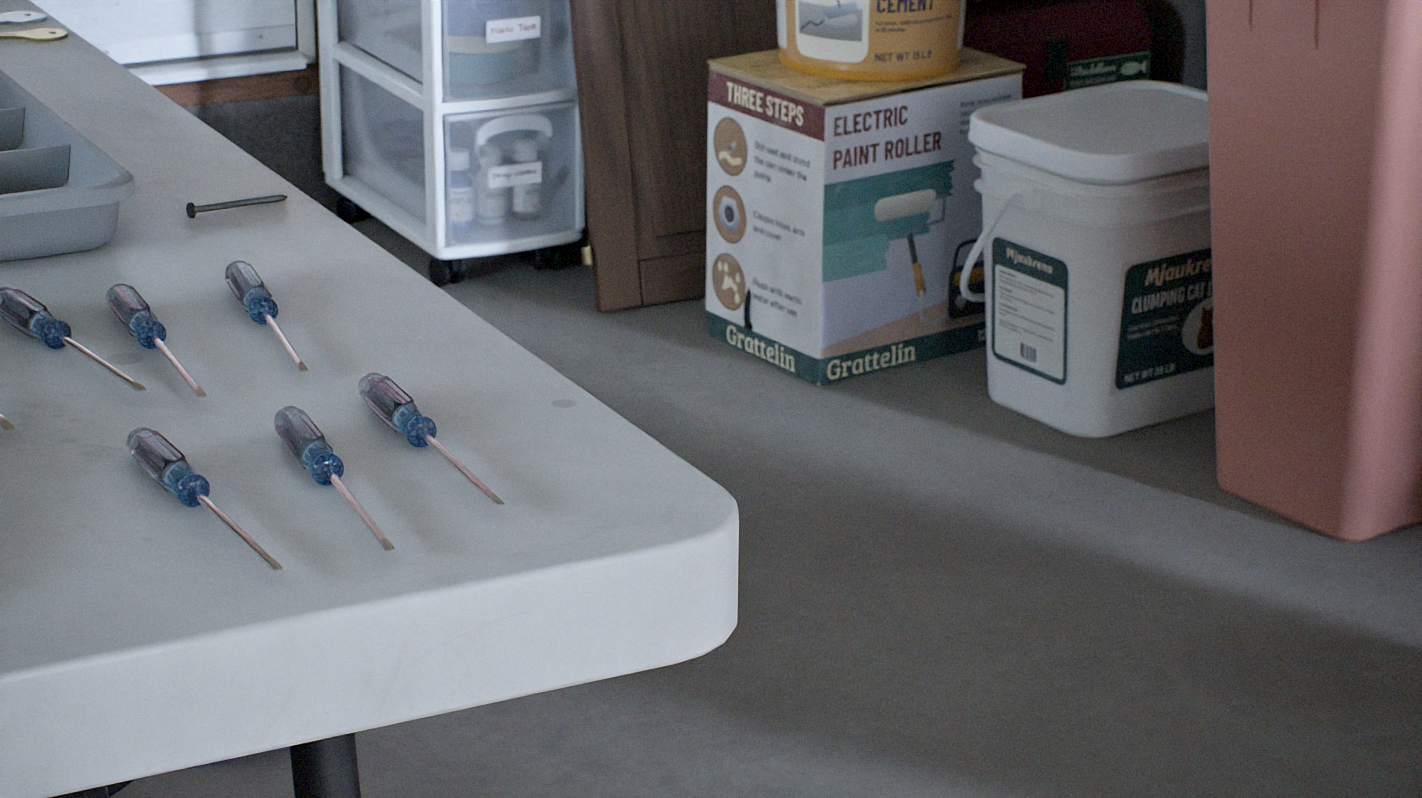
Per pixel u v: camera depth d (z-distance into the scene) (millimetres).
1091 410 3183
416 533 1003
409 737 2510
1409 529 2964
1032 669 2649
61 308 1224
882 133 3289
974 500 3026
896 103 3290
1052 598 2795
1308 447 2930
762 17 3625
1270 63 2840
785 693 2598
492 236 3644
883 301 3361
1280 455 2966
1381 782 2451
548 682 989
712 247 3458
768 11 3628
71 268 1275
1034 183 3137
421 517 1016
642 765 2466
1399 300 2831
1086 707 2577
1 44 1661
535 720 2543
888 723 2544
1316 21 2774
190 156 1446
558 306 3603
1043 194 3140
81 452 1070
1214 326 3001
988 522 2971
